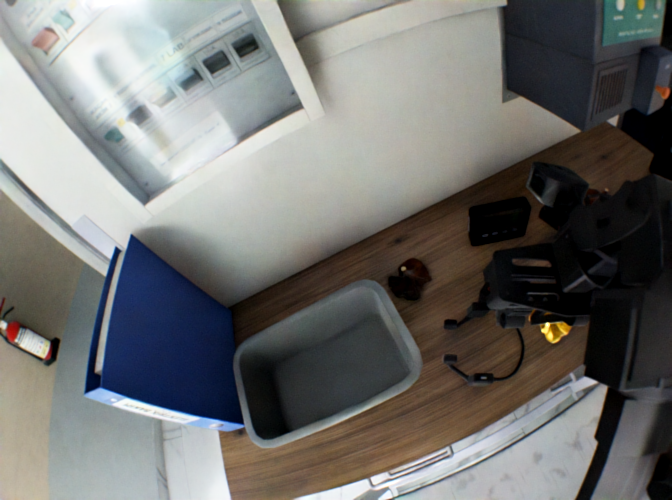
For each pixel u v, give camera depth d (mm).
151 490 1125
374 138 490
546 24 291
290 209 545
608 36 222
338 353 526
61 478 680
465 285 519
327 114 432
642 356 83
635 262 109
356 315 529
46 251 1208
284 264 648
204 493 1184
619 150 545
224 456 466
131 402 296
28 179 296
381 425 427
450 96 467
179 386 387
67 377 1043
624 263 118
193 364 448
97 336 323
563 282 192
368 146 499
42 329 1010
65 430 864
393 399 446
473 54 413
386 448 402
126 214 425
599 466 97
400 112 466
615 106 322
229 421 453
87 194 369
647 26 207
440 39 382
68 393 1000
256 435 384
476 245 553
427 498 423
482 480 409
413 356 384
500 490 384
